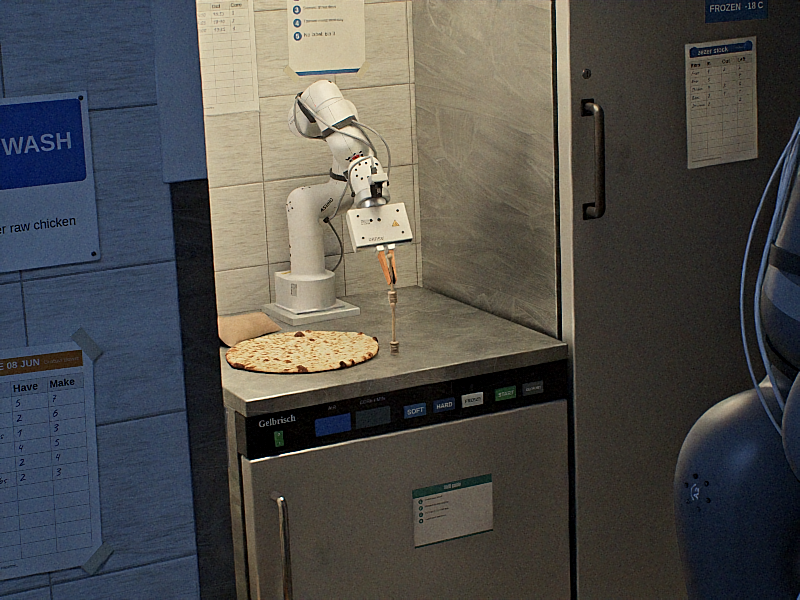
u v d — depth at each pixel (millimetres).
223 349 3671
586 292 3605
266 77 3951
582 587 3750
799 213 1603
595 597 3772
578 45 3480
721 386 3823
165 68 2089
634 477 3758
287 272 3976
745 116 3710
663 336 3721
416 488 3502
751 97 3708
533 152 3648
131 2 2060
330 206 3901
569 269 3588
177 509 2216
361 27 4037
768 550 1666
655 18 3554
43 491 2122
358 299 4083
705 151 3678
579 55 3485
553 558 3698
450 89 3943
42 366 2091
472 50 3824
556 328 3667
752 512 1656
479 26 3780
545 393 3610
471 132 3882
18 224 2042
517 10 3625
